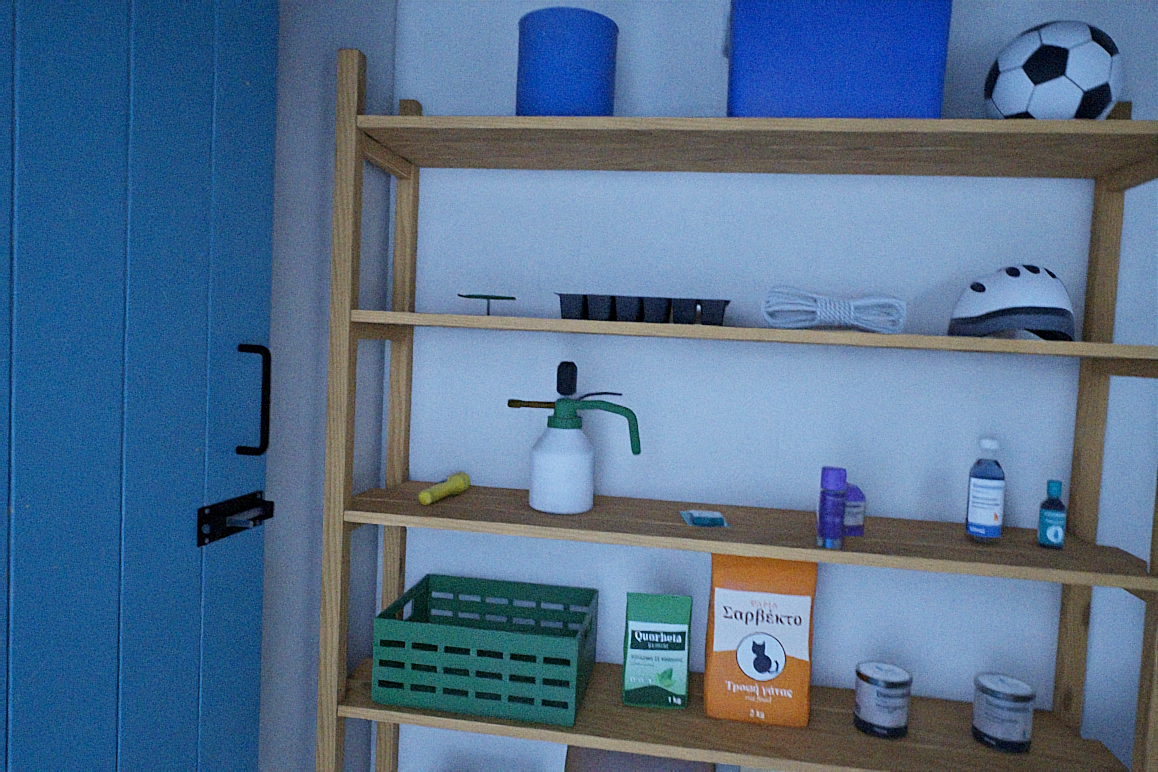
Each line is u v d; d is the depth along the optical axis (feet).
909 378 5.401
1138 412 5.196
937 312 5.355
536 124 4.584
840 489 4.476
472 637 4.850
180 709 3.239
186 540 3.216
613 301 4.967
